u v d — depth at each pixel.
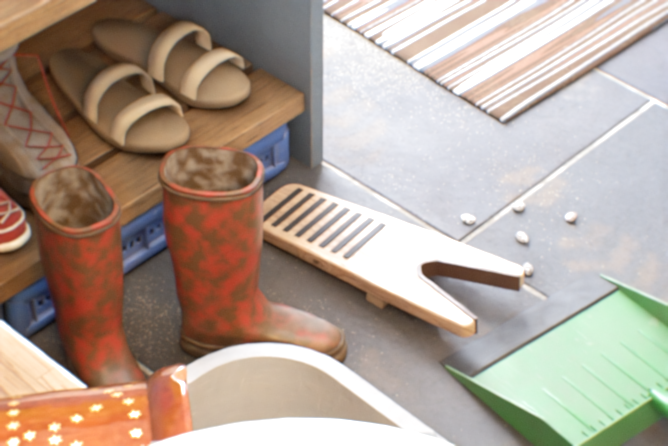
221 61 2.195
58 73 2.226
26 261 1.997
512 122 2.373
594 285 2.137
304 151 2.290
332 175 2.290
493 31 2.515
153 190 2.093
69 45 2.298
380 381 2.025
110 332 1.933
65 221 1.935
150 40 2.277
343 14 2.542
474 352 2.055
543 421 1.920
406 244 2.138
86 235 1.820
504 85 2.423
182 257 1.933
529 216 2.235
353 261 2.120
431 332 2.083
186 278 1.956
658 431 1.972
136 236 2.130
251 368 1.679
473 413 1.990
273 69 2.250
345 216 2.187
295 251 2.159
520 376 2.026
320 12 2.152
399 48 2.483
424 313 2.052
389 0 2.569
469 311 2.110
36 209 1.846
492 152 2.327
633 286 2.143
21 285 1.997
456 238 2.204
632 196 2.265
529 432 1.952
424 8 2.555
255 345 1.684
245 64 2.270
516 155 2.323
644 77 2.449
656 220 2.231
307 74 2.205
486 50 2.482
